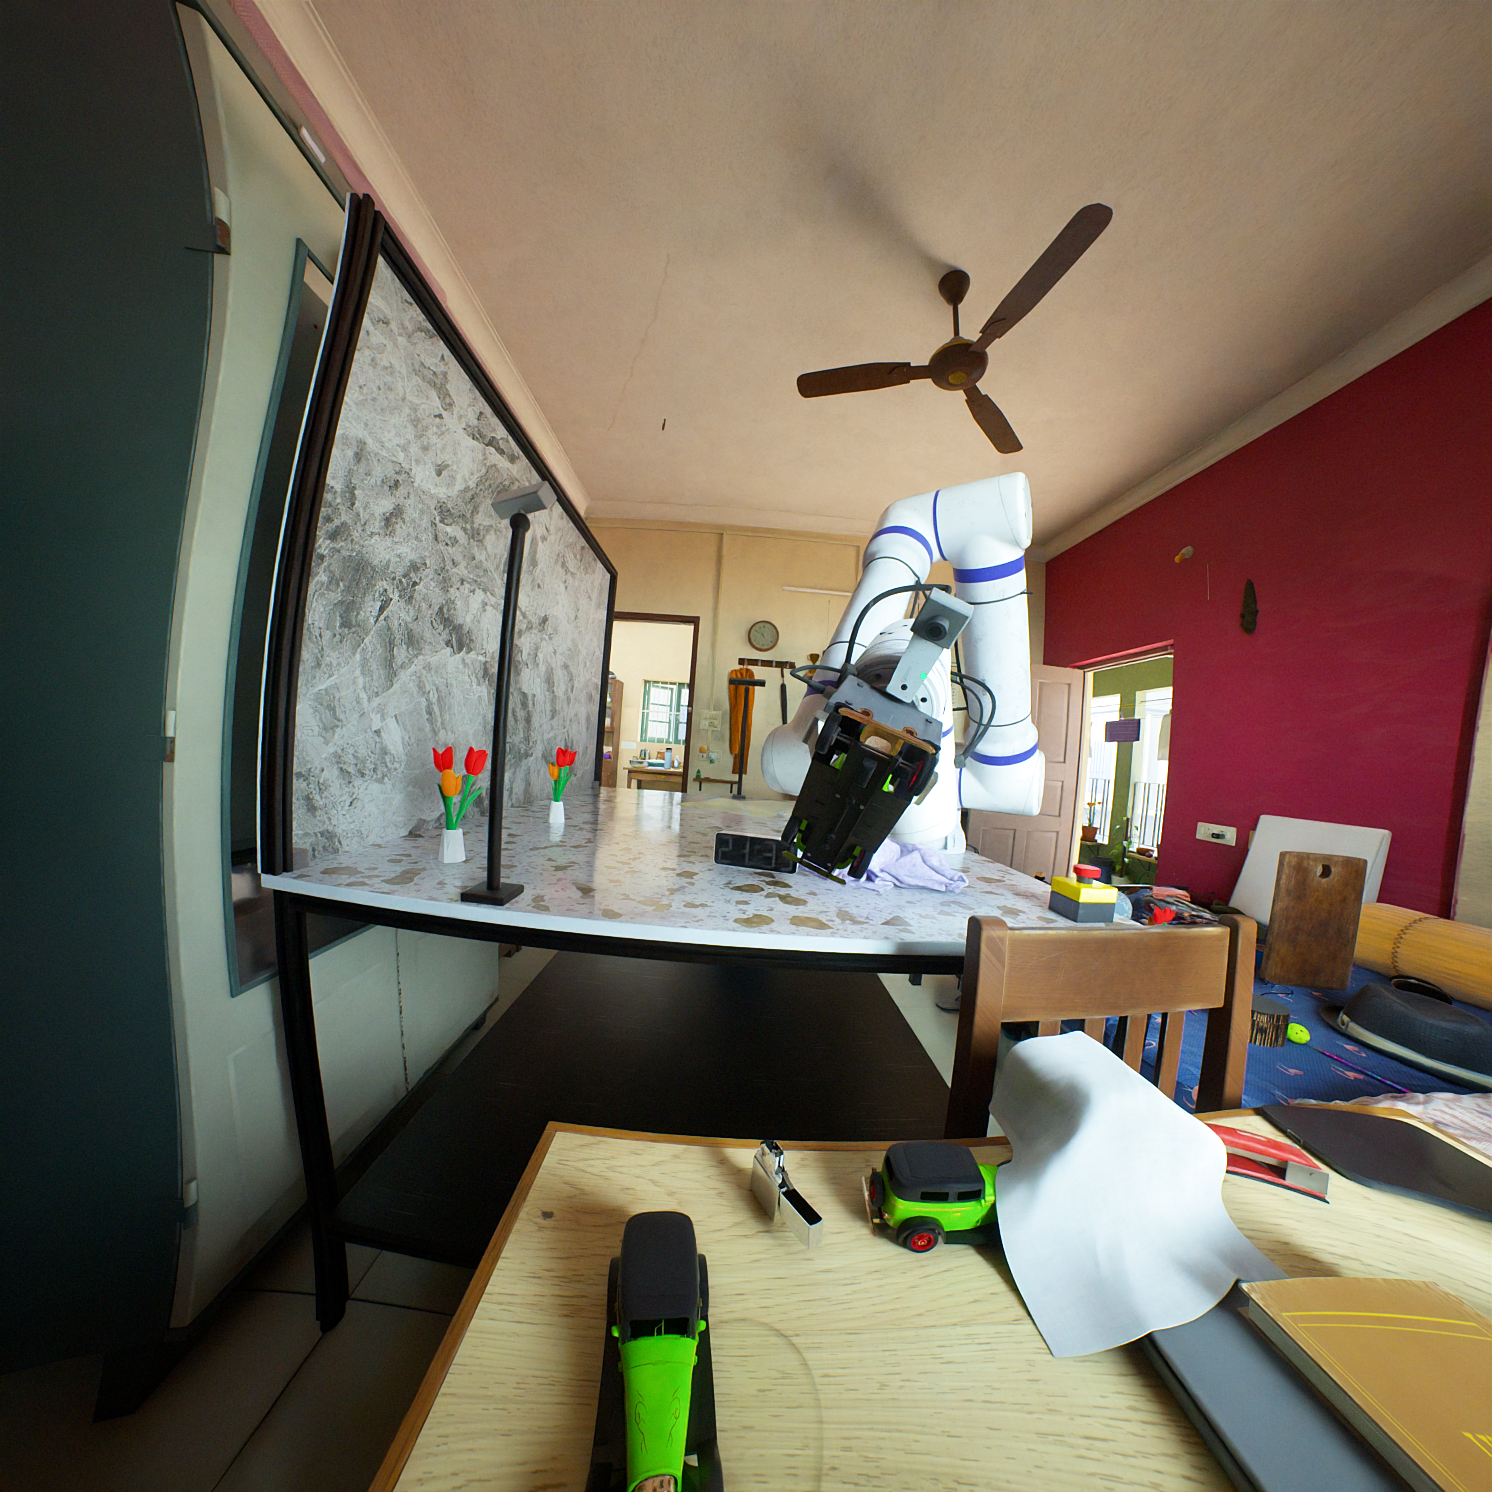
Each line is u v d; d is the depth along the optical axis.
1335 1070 0.707
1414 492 1.257
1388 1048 0.756
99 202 0.463
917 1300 0.236
